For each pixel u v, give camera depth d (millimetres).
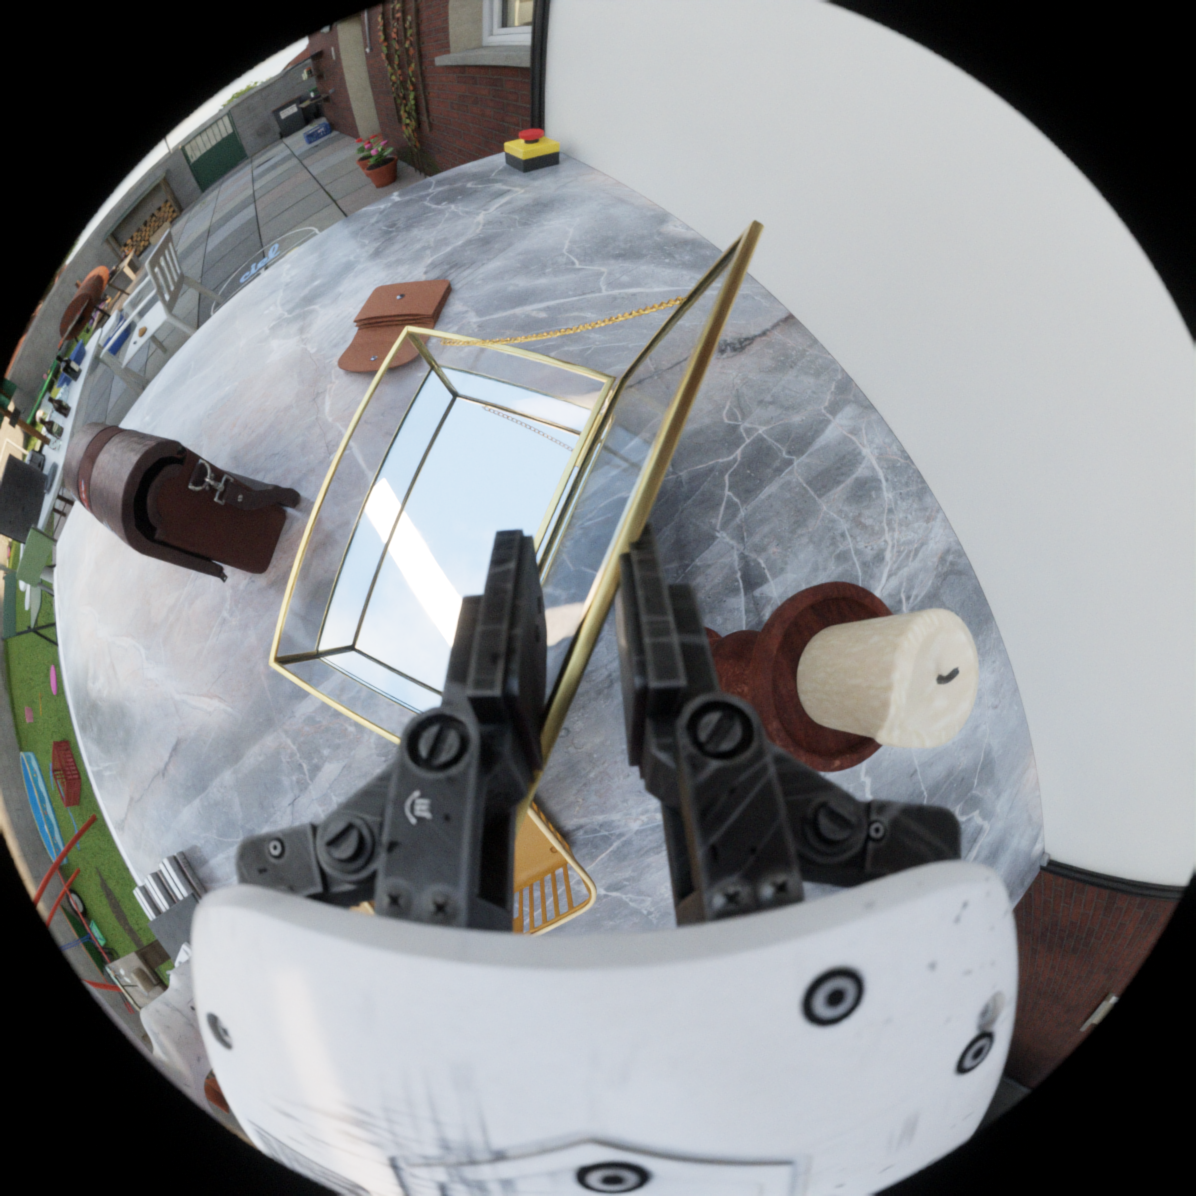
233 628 346
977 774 387
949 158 99
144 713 316
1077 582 257
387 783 57
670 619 68
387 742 349
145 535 191
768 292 438
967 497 372
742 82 165
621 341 410
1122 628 200
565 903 343
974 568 413
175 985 136
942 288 235
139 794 297
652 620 68
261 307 390
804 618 156
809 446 412
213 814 316
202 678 335
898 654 98
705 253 440
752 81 156
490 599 72
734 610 385
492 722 65
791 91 144
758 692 147
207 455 362
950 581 410
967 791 384
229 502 261
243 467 365
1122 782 201
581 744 362
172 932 228
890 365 365
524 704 66
